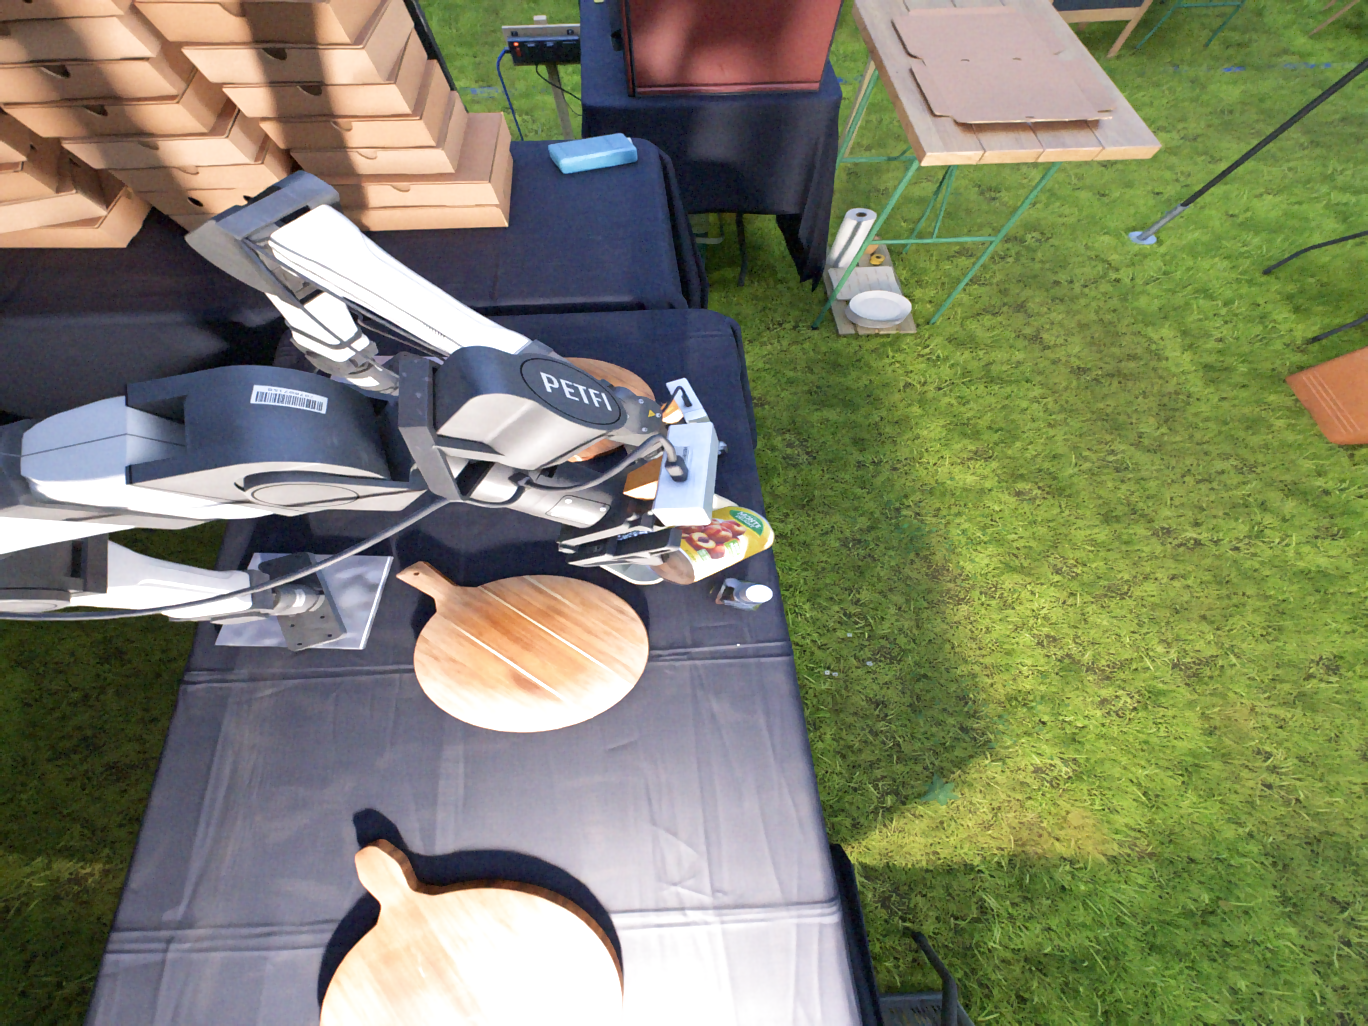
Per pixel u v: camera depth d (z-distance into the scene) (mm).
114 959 447
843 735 1161
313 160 730
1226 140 2038
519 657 536
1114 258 1784
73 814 1105
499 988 425
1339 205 1861
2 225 765
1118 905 1016
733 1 832
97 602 312
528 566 594
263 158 719
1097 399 1535
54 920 1035
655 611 571
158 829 488
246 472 146
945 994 850
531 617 553
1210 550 1340
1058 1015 961
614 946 449
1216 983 970
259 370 156
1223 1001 952
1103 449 1445
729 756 510
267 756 514
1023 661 1213
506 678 527
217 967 445
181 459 141
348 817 491
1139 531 1356
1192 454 1455
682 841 480
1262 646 1226
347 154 721
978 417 1518
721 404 687
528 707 516
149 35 585
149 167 709
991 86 957
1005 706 1186
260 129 729
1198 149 2026
